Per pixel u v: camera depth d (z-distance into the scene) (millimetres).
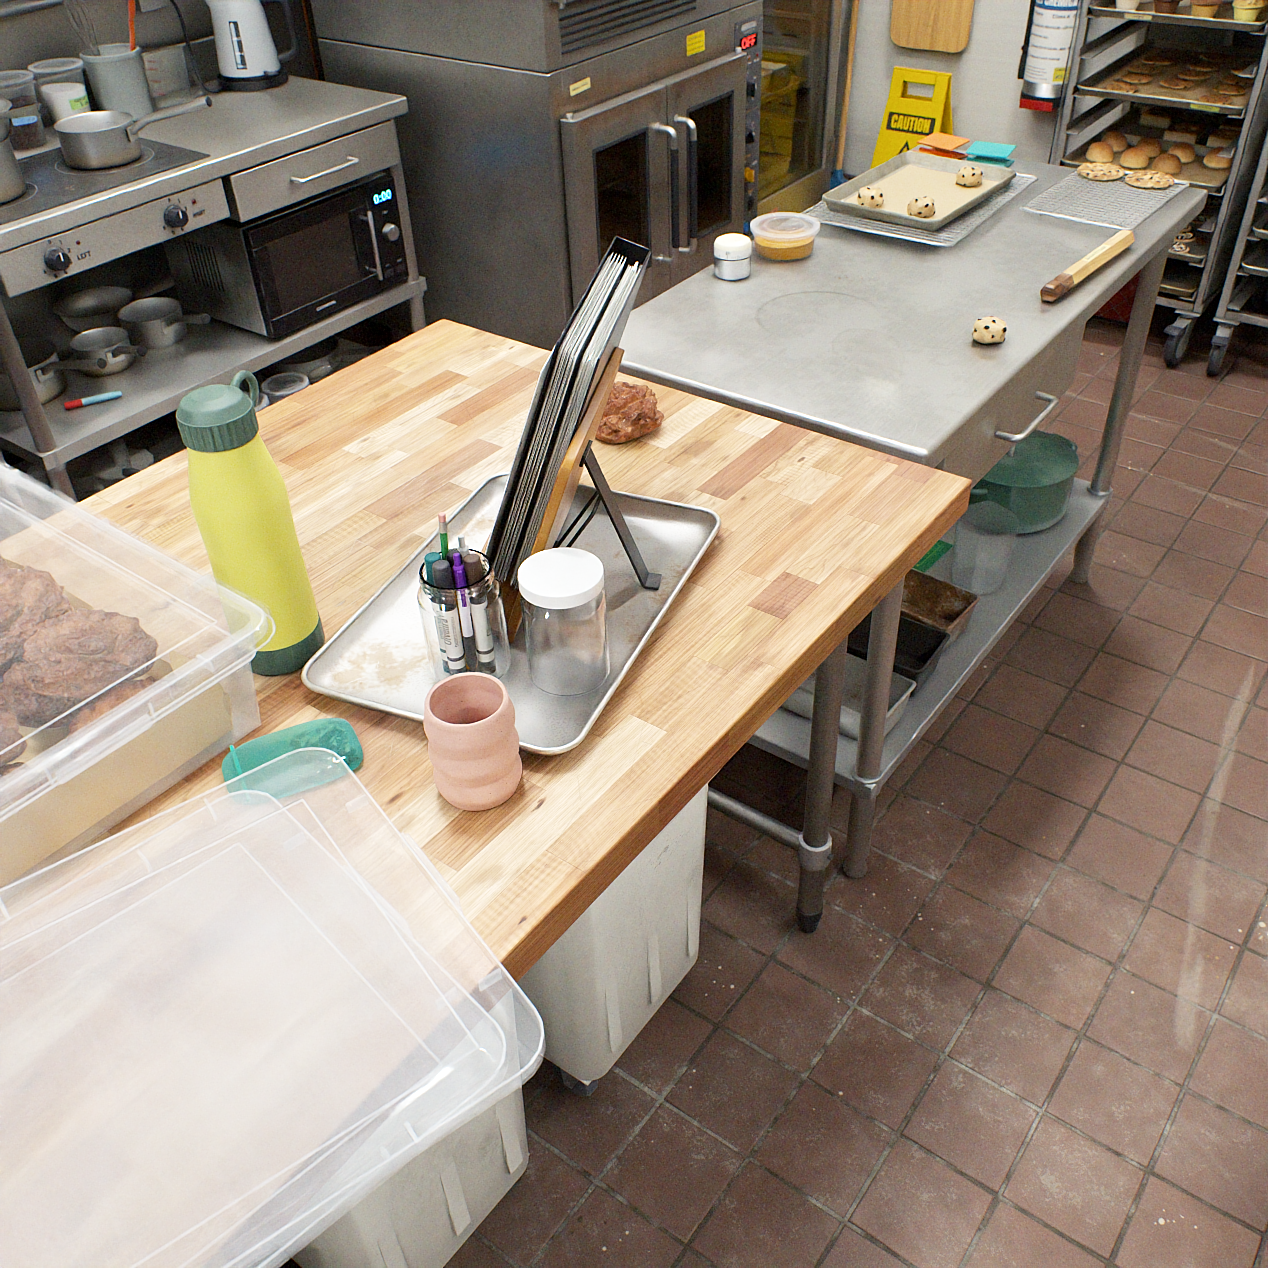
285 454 1576
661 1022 1930
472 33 2925
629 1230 1671
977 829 2228
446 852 1024
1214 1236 1636
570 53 2894
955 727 2444
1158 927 2038
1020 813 2253
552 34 2822
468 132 3100
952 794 2298
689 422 1604
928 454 1545
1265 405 3449
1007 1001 1936
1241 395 3502
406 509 1458
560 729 1134
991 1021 1908
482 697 1064
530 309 3301
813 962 2008
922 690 2166
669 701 1165
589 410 1165
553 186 3023
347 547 1398
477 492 1439
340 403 1684
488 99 3003
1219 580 2801
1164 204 2159
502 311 3372
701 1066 1865
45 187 2519
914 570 2324
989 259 2037
